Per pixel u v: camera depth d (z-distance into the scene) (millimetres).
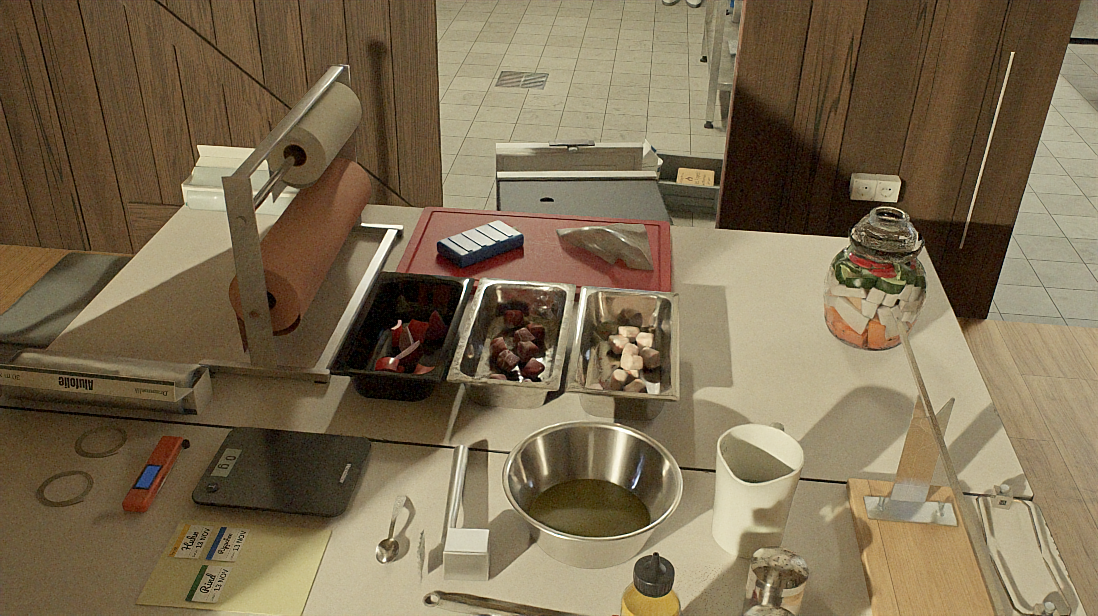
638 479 1422
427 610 1262
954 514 1401
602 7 6375
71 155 3351
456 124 4634
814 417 1614
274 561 1324
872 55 2886
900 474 1392
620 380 1637
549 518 1383
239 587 1285
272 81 3087
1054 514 2509
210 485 1417
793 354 1766
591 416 1604
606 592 1293
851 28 2853
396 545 1347
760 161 3091
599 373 1703
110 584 1286
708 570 1329
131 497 1397
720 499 1325
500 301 1840
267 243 1689
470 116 4723
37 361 1595
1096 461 2687
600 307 1820
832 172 3082
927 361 1757
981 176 3038
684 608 1273
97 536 1357
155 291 1899
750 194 3151
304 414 1592
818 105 2979
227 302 1872
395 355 1732
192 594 1272
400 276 1838
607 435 1438
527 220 2141
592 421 1439
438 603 1266
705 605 1278
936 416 1336
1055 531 2458
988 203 3080
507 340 1782
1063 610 1284
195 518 1390
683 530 1391
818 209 3151
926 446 1363
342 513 1405
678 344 1668
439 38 5746
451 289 1835
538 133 4563
